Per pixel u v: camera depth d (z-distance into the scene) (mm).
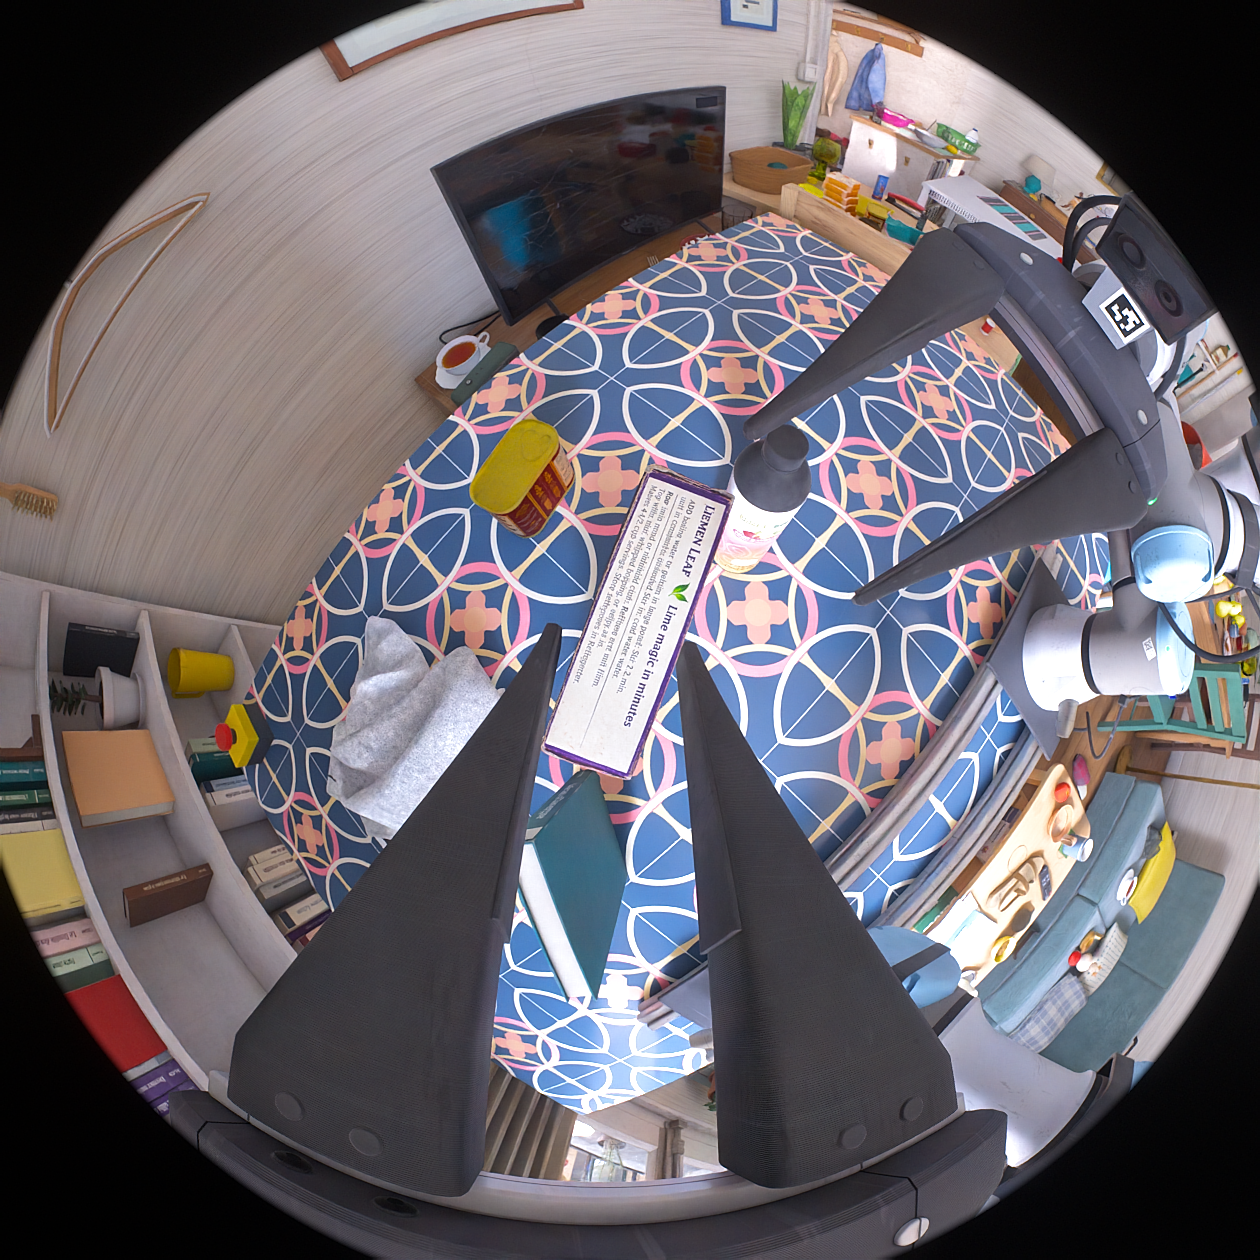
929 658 381
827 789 380
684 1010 333
